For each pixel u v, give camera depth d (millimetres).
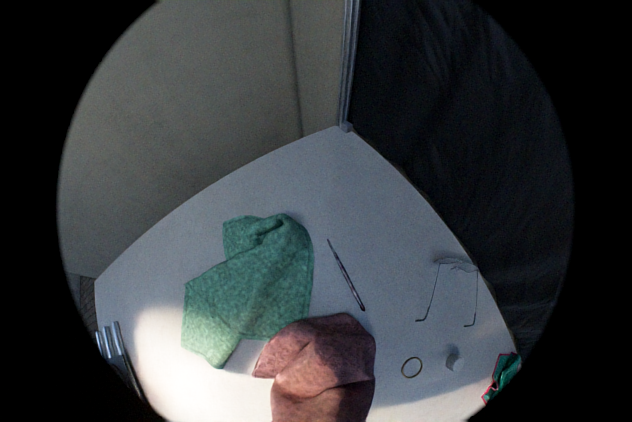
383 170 385
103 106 180
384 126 356
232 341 193
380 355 195
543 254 86
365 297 251
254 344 210
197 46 300
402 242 296
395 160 390
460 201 253
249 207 344
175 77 342
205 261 284
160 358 155
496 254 197
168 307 225
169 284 251
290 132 963
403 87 236
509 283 169
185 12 162
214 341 189
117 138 310
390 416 117
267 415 129
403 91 242
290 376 139
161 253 286
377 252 290
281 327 226
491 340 151
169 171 635
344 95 360
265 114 758
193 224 325
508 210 153
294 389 127
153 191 633
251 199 353
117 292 210
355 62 293
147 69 236
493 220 189
